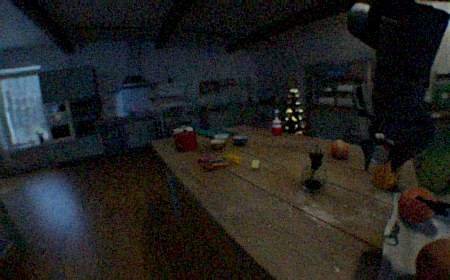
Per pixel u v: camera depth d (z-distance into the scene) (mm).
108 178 2397
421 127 123
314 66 3996
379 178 381
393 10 100
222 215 372
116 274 845
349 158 623
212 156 780
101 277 802
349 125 1798
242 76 5719
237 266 950
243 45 4473
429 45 83
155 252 1073
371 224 264
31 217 1274
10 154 2433
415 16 80
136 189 2056
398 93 127
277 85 5014
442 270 104
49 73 2431
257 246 272
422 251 137
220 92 5370
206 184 529
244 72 5733
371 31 140
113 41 3405
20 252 835
